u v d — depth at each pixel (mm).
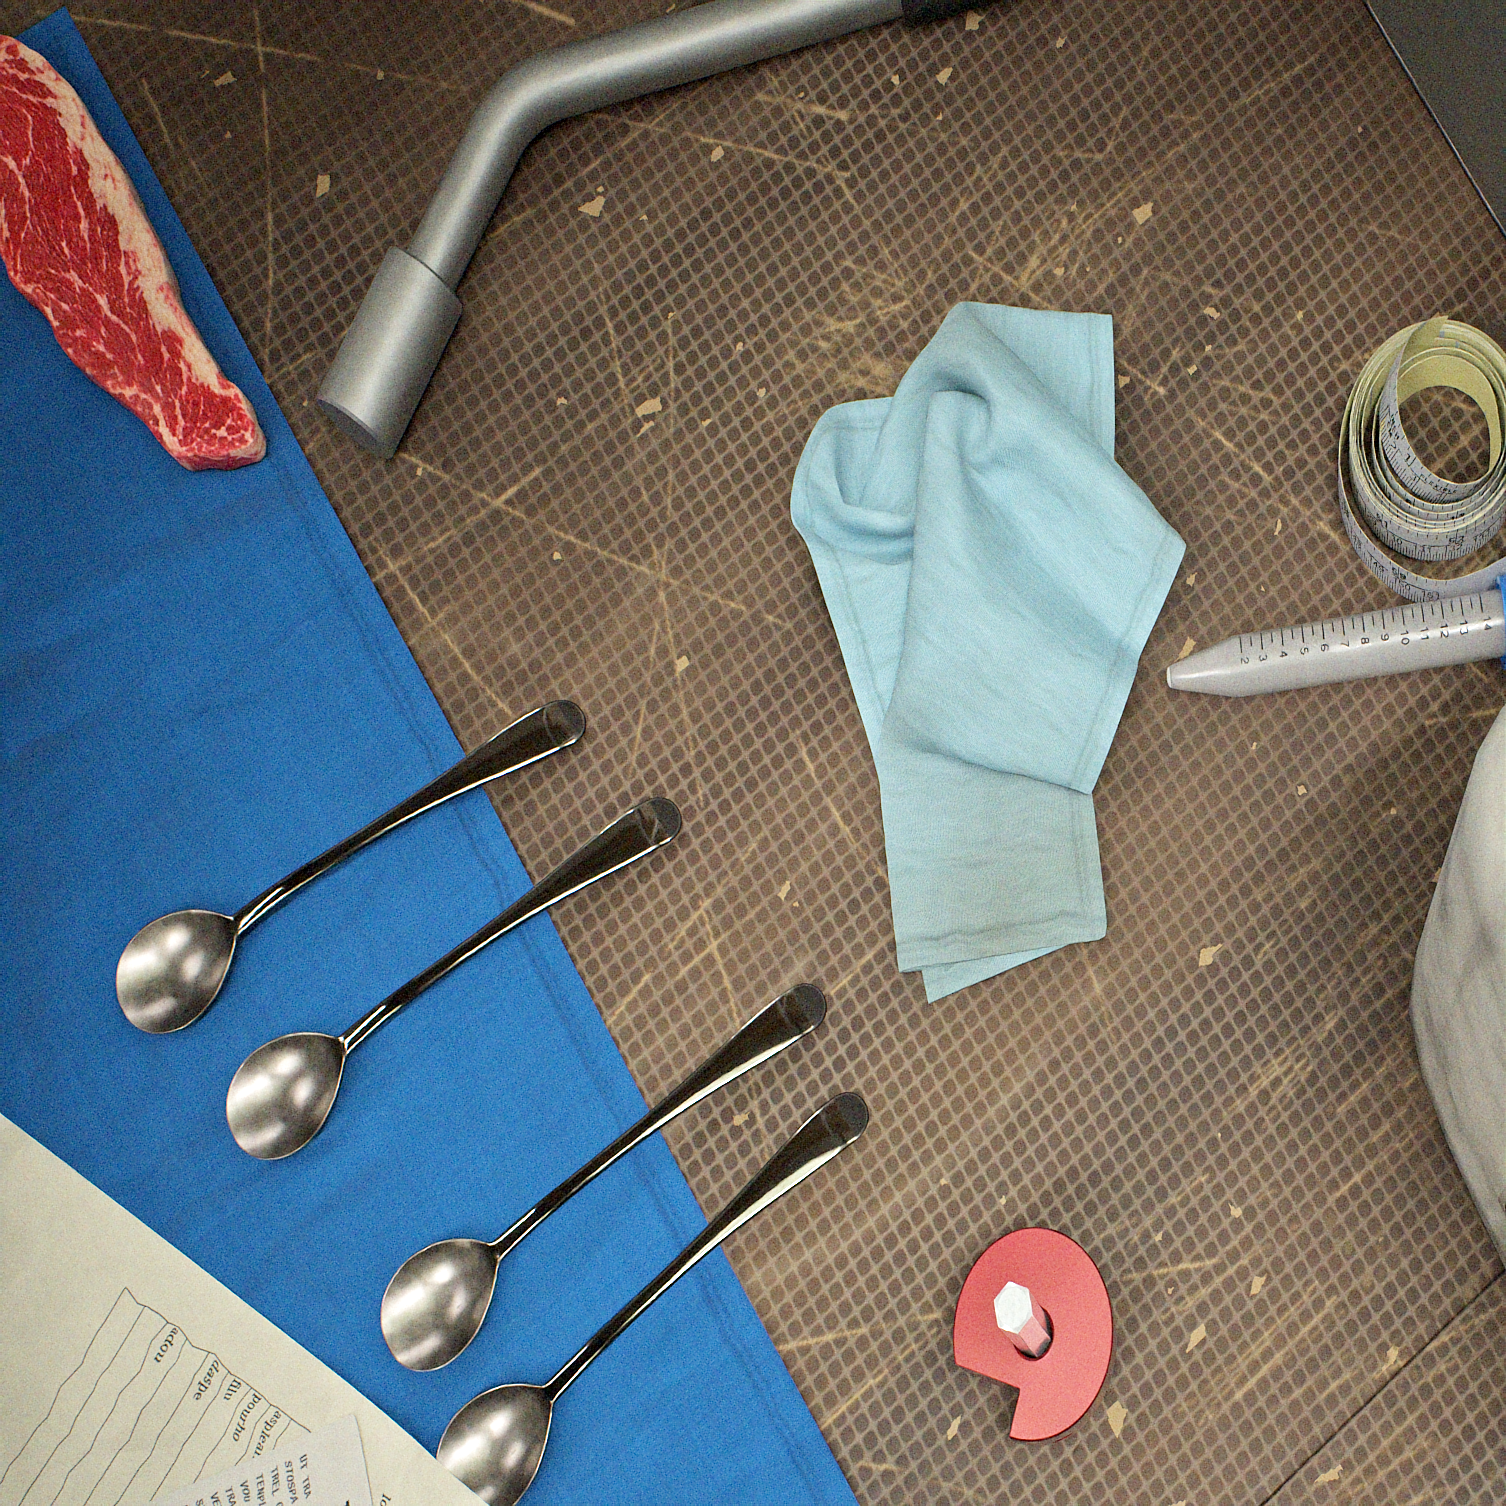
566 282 654
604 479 643
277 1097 605
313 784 623
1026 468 620
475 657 632
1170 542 622
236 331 649
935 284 654
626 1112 605
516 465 643
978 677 603
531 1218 588
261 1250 599
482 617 635
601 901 618
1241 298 653
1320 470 642
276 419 644
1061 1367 564
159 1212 601
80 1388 591
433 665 632
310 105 665
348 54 668
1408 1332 594
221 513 639
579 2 671
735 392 648
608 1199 600
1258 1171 603
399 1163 603
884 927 616
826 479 624
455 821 621
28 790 623
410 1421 590
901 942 609
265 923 616
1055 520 625
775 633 633
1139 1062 609
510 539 639
